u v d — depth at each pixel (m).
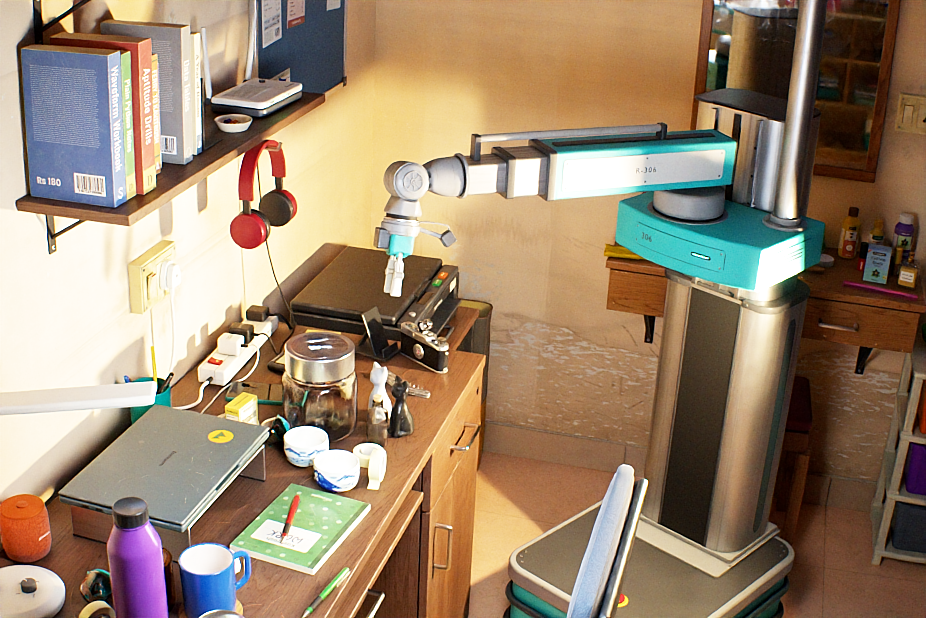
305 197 3.051
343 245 3.384
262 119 2.303
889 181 3.157
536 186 2.259
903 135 3.103
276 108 2.348
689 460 2.793
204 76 2.311
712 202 2.387
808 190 2.554
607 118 3.297
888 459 3.337
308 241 3.116
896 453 3.145
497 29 3.284
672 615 2.608
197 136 2.070
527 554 2.805
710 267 2.338
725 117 2.513
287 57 2.767
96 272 2.110
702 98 2.545
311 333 2.301
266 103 2.303
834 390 3.410
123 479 1.936
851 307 2.966
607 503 1.838
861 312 2.964
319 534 1.975
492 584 3.136
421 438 2.306
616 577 1.688
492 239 3.512
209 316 2.600
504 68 3.319
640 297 3.102
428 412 2.401
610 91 3.267
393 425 2.299
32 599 1.740
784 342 2.627
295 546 1.940
